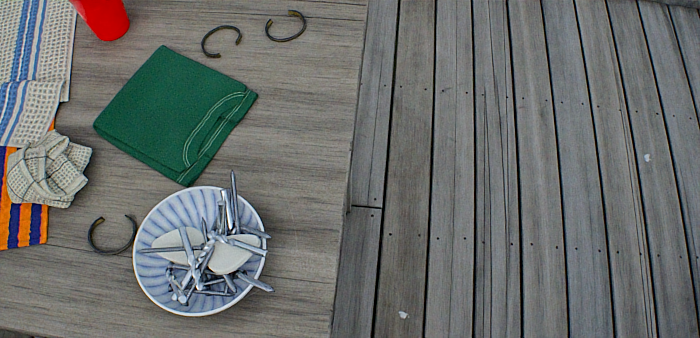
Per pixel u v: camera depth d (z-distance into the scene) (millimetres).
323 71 790
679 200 1633
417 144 1713
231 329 617
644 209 1612
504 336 1431
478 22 1954
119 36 821
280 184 705
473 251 1550
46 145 689
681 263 1521
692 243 1549
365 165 1679
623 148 1709
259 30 828
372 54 1882
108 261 654
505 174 1663
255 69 792
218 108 751
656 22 1974
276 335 615
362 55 807
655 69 1866
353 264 1532
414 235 1572
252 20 838
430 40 1912
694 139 1725
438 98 1795
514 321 1450
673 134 1734
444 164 1680
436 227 1583
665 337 1418
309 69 792
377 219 1596
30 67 791
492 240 1562
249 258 639
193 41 819
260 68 793
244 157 724
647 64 1876
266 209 689
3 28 831
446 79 1832
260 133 741
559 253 1542
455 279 1509
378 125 1746
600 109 1780
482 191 1636
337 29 828
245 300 634
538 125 1747
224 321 622
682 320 1440
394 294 1490
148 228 630
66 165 678
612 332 1430
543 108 1779
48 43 813
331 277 648
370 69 1851
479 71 1848
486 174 1663
